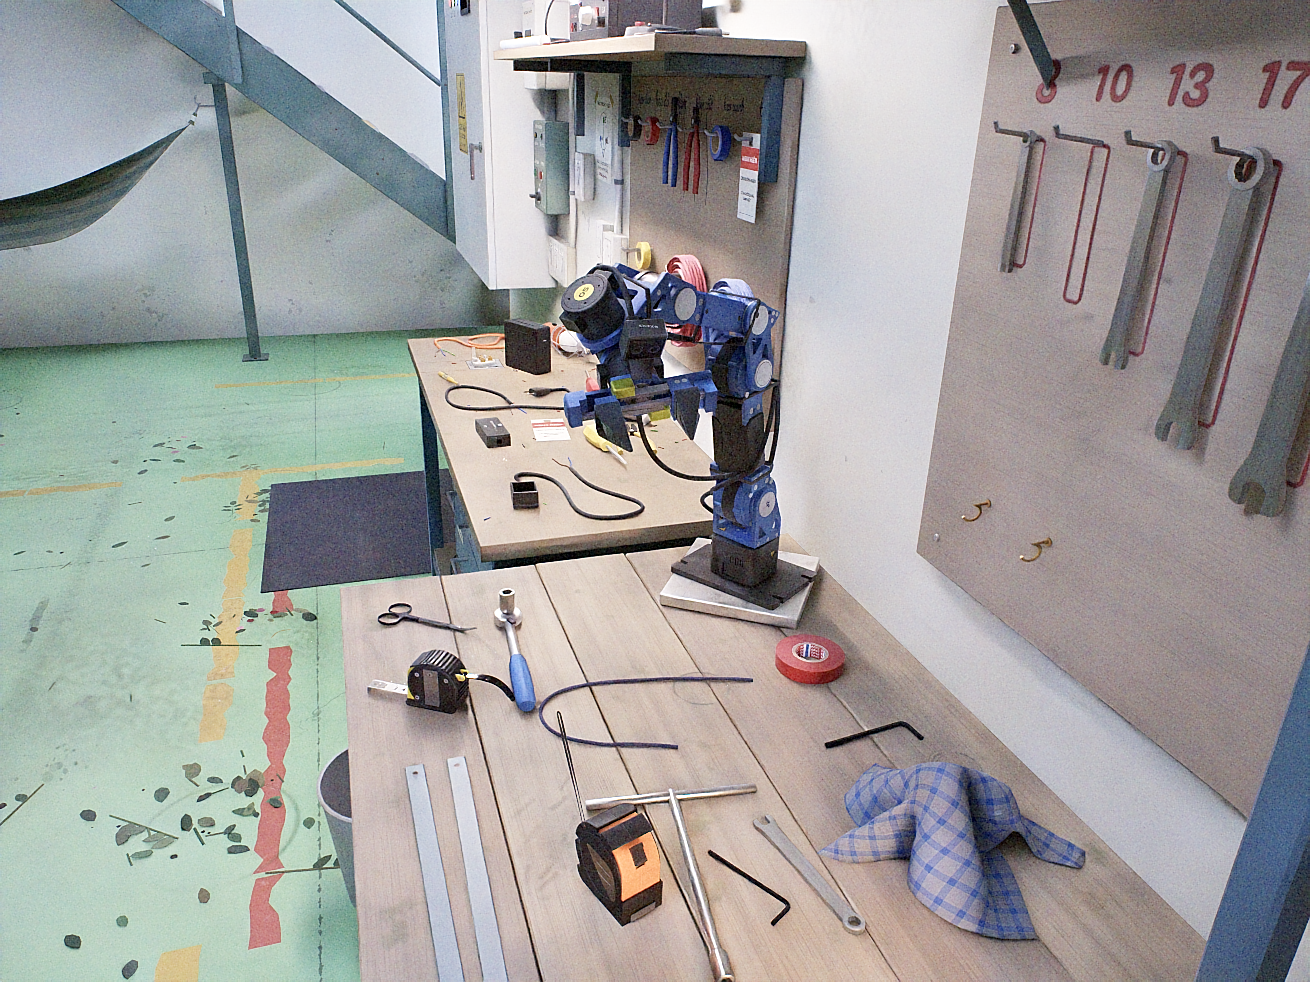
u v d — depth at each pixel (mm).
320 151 5706
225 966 1784
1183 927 867
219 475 3927
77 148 5317
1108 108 850
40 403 4687
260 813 2153
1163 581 842
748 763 1058
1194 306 784
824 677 1200
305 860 2029
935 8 1103
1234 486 735
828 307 1411
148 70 5286
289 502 3690
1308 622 716
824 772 1049
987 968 820
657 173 2025
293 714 2488
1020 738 1084
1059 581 968
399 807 978
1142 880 918
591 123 2535
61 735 2381
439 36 4789
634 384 1024
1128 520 873
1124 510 877
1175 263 798
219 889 1951
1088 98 870
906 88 1172
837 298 1383
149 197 5515
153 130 5399
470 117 3057
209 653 2734
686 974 806
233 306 5874
